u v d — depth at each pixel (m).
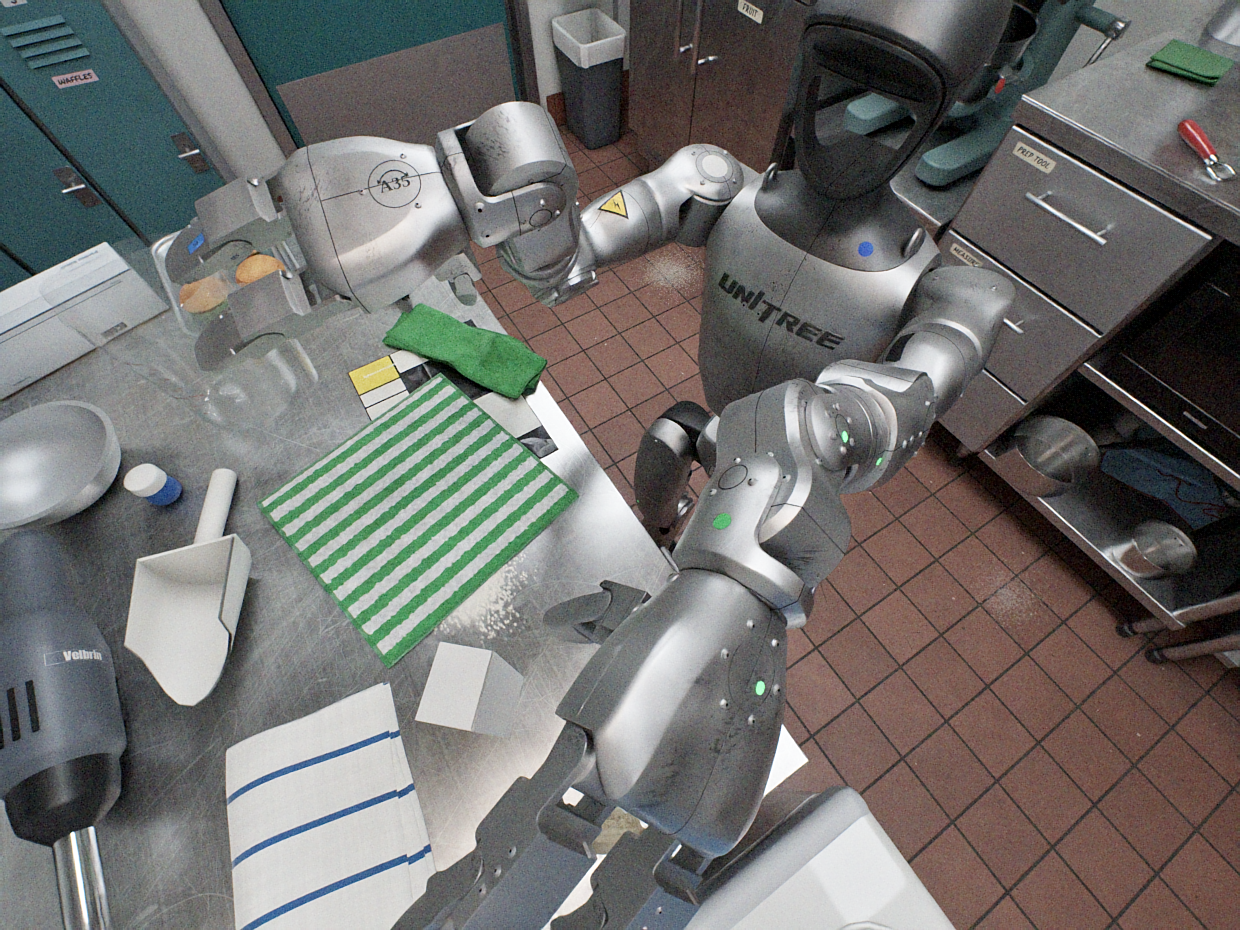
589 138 2.418
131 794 0.468
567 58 2.225
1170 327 1.004
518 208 0.288
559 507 0.596
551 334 1.922
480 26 2.116
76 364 0.703
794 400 0.234
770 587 0.194
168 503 0.595
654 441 0.886
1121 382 1.134
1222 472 1.042
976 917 1.127
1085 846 1.185
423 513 0.592
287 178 0.274
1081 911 1.130
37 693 0.436
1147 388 1.082
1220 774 1.249
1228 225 0.857
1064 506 1.396
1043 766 1.260
